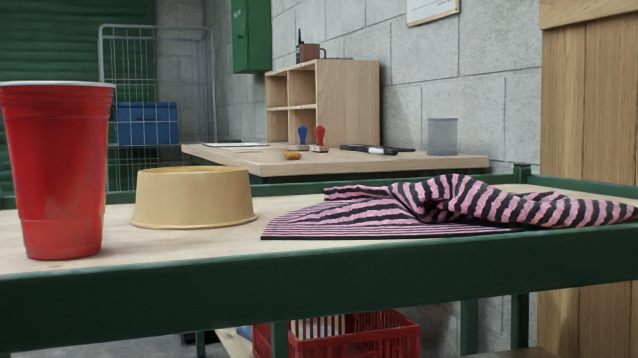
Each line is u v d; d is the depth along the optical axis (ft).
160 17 18.618
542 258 1.909
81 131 1.848
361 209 2.395
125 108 15.628
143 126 15.686
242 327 7.979
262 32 12.205
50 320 1.477
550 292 4.706
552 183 3.661
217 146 8.119
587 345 4.372
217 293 1.599
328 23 9.366
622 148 4.008
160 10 18.603
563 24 4.381
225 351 9.706
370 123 7.617
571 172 4.445
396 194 2.492
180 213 2.391
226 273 1.602
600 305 4.242
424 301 1.791
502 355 3.032
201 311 1.589
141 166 18.612
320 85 7.377
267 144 8.864
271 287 1.643
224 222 2.441
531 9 5.084
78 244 1.890
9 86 1.786
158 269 1.547
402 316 6.358
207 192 2.411
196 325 1.588
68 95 1.804
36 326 1.468
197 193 2.399
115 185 18.388
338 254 1.696
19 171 1.843
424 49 6.732
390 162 5.291
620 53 3.990
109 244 2.124
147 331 1.551
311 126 8.564
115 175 18.362
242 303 1.622
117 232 2.352
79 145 1.849
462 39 6.038
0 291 1.438
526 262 1.892
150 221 2.427
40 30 17.534
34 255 1.881
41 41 17.570
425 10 6.598
